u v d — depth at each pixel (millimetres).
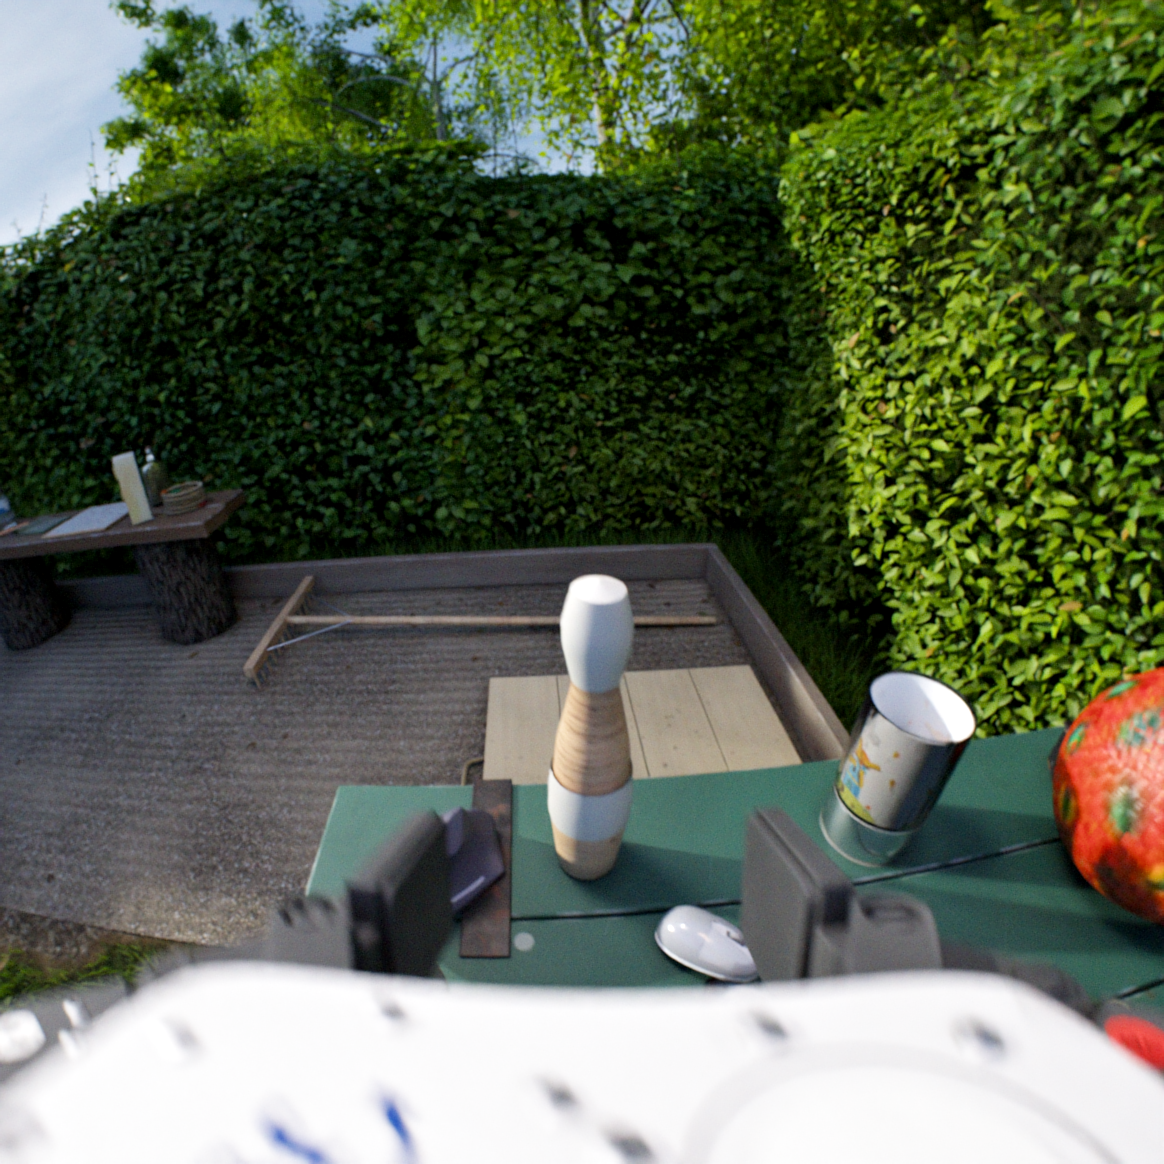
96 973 753
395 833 105
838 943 69
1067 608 745
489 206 1659
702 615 1711
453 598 1882
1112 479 719
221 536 2491
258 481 2166
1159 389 606
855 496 1254
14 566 1613
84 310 1693
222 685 1498
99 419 1896
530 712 1318
